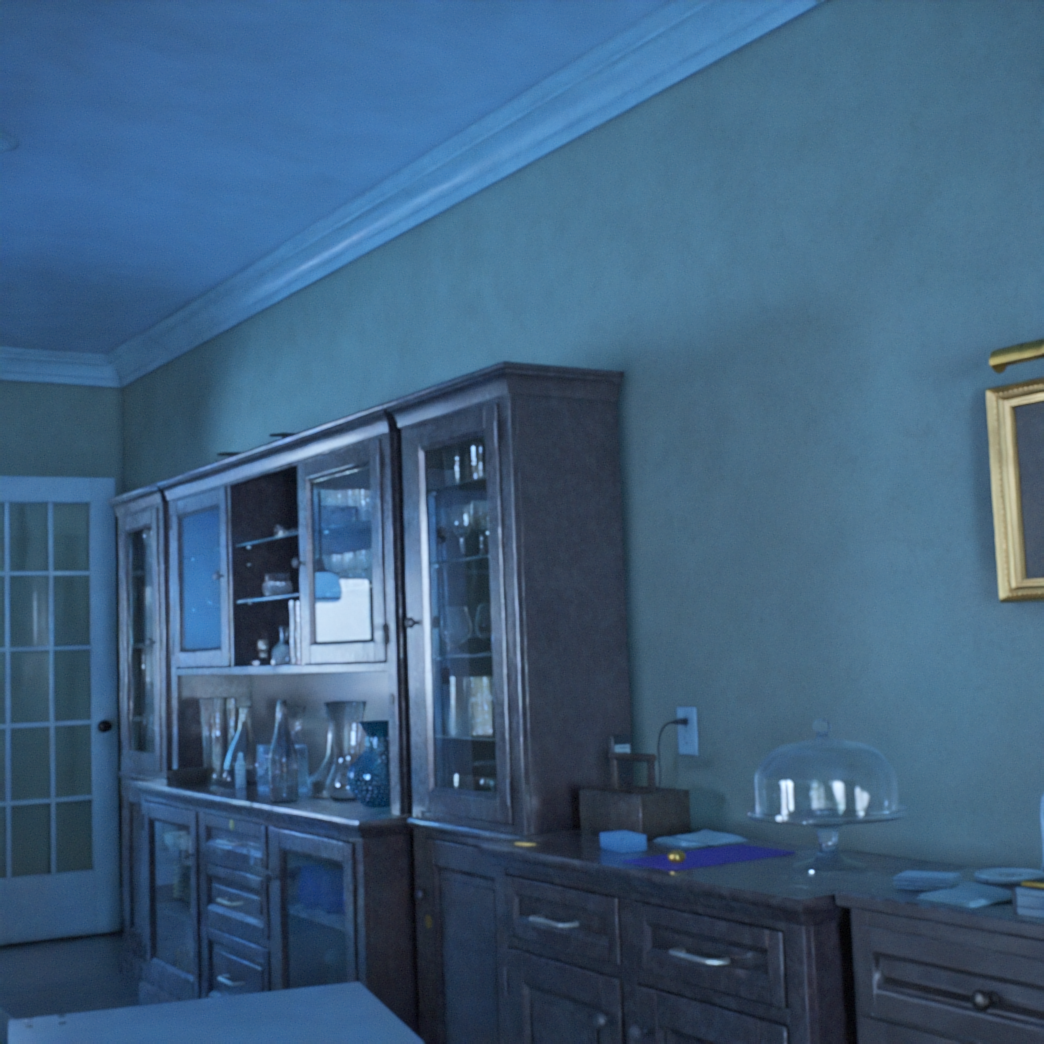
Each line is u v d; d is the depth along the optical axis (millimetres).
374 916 3941
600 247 3871
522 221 4197
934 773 2886
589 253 3913
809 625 3187
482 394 3679
